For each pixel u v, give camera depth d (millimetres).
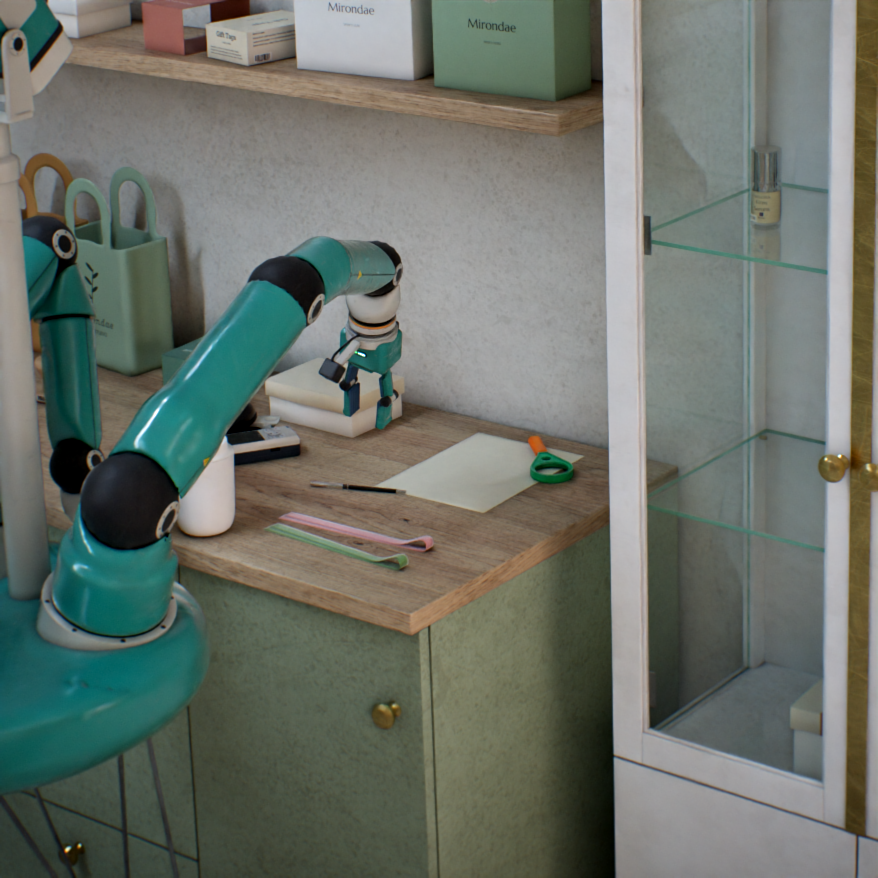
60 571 2842
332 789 3289
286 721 3310
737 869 3192
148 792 3522
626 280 3068
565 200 3573
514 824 3355
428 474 3542
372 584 3182
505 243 3660
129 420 3791
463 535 3327
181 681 2849
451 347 3774
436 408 3823
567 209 3575
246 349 2910
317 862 3342
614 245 3066
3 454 2930
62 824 3661
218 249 4026
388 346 3319
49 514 3472
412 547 3291
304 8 3577
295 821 3348
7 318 2879
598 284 3574
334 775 3280
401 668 3155
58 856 3634
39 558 2971
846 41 2799
